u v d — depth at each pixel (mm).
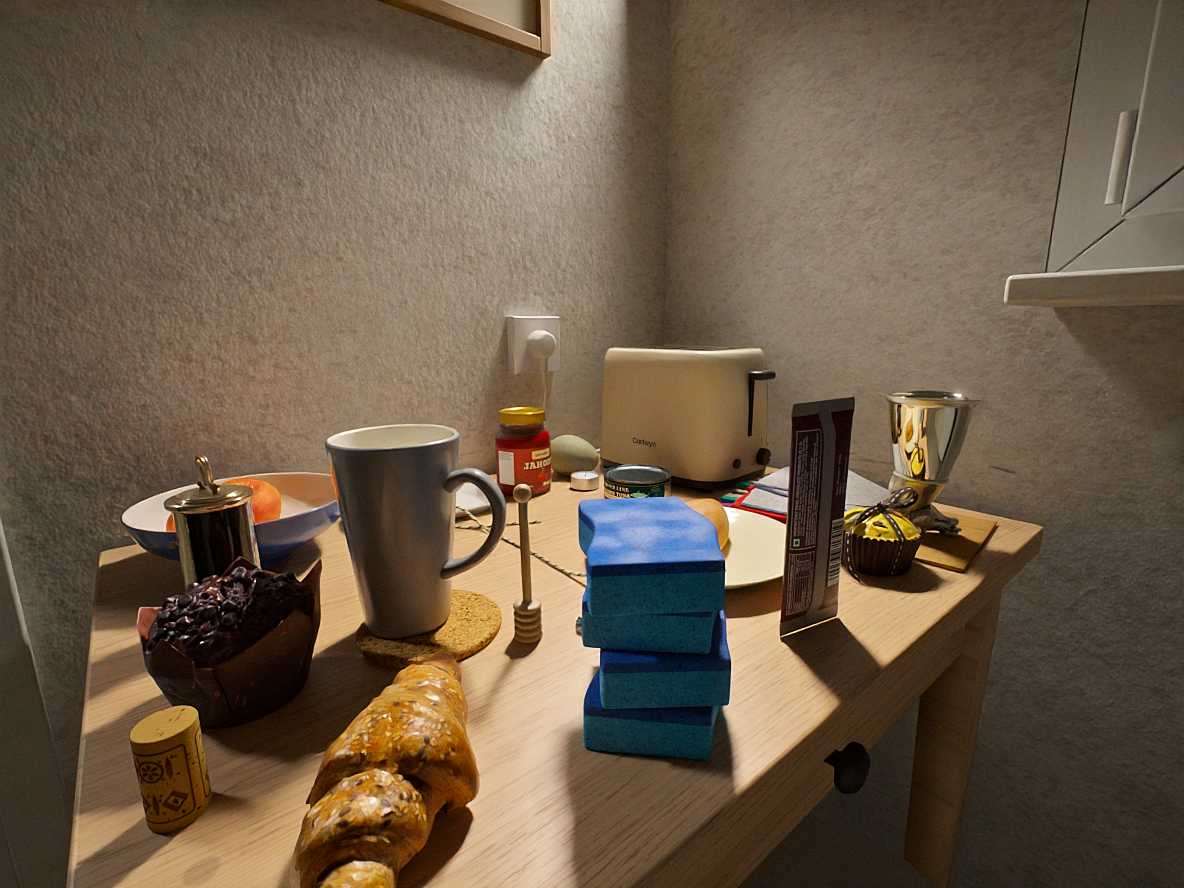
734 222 876
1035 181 589
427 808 226
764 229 838
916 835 681
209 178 566
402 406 730
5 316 490
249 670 295
